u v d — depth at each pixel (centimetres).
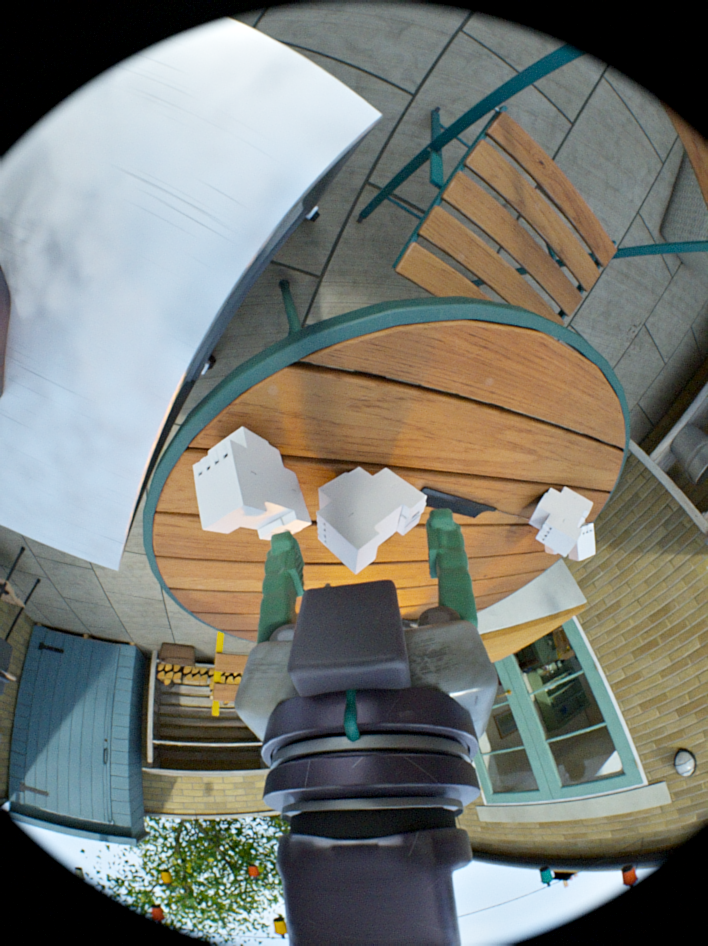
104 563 30.9
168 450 22.2
